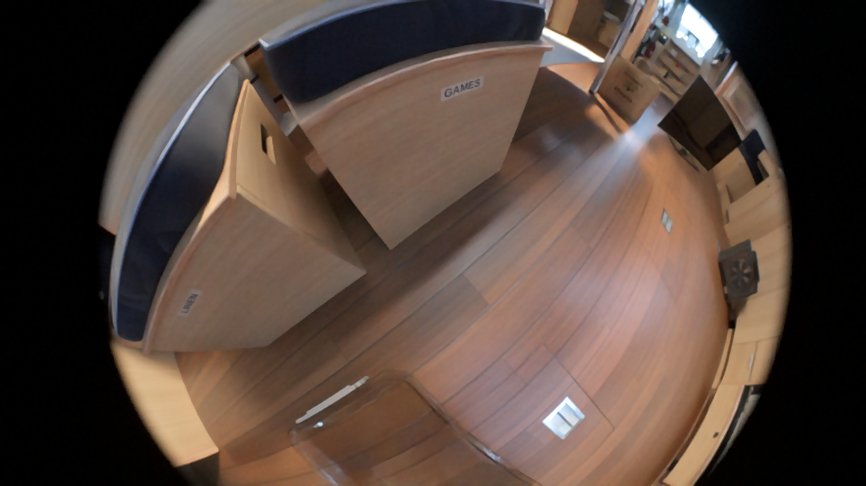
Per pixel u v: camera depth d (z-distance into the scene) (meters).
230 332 0.212
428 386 0.376
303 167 0.387
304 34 0.062
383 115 0.167
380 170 0.230
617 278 0.451
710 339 0.354
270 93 0.600
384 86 0.129
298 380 0.358
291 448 0.283
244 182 0.119
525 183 0.526
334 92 0.117
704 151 0.565
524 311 0.427
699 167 0.737
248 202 0.120
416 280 0.443
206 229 0.089
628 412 0.324
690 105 0.389
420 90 0.167
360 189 0.232
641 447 0.257
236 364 0.344
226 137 0.102
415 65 0.129
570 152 0.578
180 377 0.246
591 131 0.631
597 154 0.588
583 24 1.248
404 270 0.449
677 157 0.693
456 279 0.446
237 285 0.170
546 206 0.507
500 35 0.145
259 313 0.247
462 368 0.389
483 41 0.147
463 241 0.472
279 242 0.183
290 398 0.339
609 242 0.482
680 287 0.440
